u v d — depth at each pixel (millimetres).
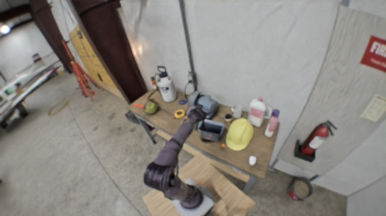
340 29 469
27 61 7891
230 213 674
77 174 1974
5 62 6087
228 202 726
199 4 937
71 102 4406
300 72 818
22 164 2205
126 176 1906
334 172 1048
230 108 1417
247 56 1010
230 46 1041
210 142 1132
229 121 1198
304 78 822
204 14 976
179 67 1570
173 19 1171
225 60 1158
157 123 1408
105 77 3615
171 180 302
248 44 941
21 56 7248
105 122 3040
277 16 689
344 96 648
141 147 2320
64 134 2933
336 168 1008
